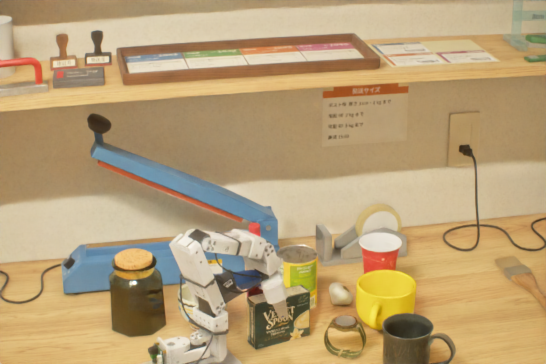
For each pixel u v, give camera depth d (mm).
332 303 2033
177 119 2157
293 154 2239
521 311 2005
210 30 2101
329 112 2219
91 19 2043
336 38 2084
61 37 1933
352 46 2059
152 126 2152
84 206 2186
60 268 2169
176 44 2022
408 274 2148
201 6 2079
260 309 1864
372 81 1926
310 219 2304
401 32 2185
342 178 2283
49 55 2052
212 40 2110
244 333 1942
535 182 2388
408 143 2284
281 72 1908
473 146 2312
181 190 2053
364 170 2287
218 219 2260
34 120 2095
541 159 2369
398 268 2172
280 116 2201
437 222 2373
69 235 2203
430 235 2311
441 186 2340
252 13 2106
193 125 2169
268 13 2113
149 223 2230
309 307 1913
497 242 2277
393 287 1999
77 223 2197
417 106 2256
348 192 2299
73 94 1822
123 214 2211
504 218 2388
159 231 2242
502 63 1991
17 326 1953
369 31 2170
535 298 2050
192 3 2073
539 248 2237
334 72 1928
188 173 2206
